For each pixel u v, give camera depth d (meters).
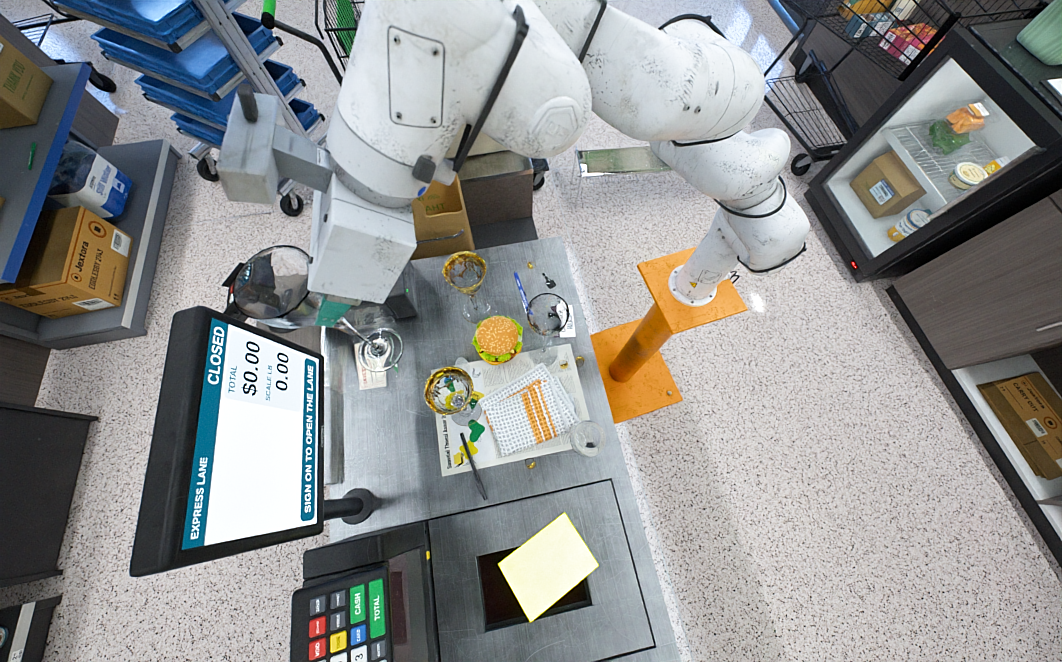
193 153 2.009
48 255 1.561
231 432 0.434
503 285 0.956
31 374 1.690
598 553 0.732
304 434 0.545
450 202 1.193
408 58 0.203
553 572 0.719
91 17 1.380
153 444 0.383
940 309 1.657
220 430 0.421
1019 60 1.282
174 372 0.410
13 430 1.383
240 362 0.469
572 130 0.267
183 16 1.330
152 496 0.363
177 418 0.389
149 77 1.736
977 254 1.498
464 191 1.293
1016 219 1.371
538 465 0.792
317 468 0.554
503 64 0.214
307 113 1.899
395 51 0.202
